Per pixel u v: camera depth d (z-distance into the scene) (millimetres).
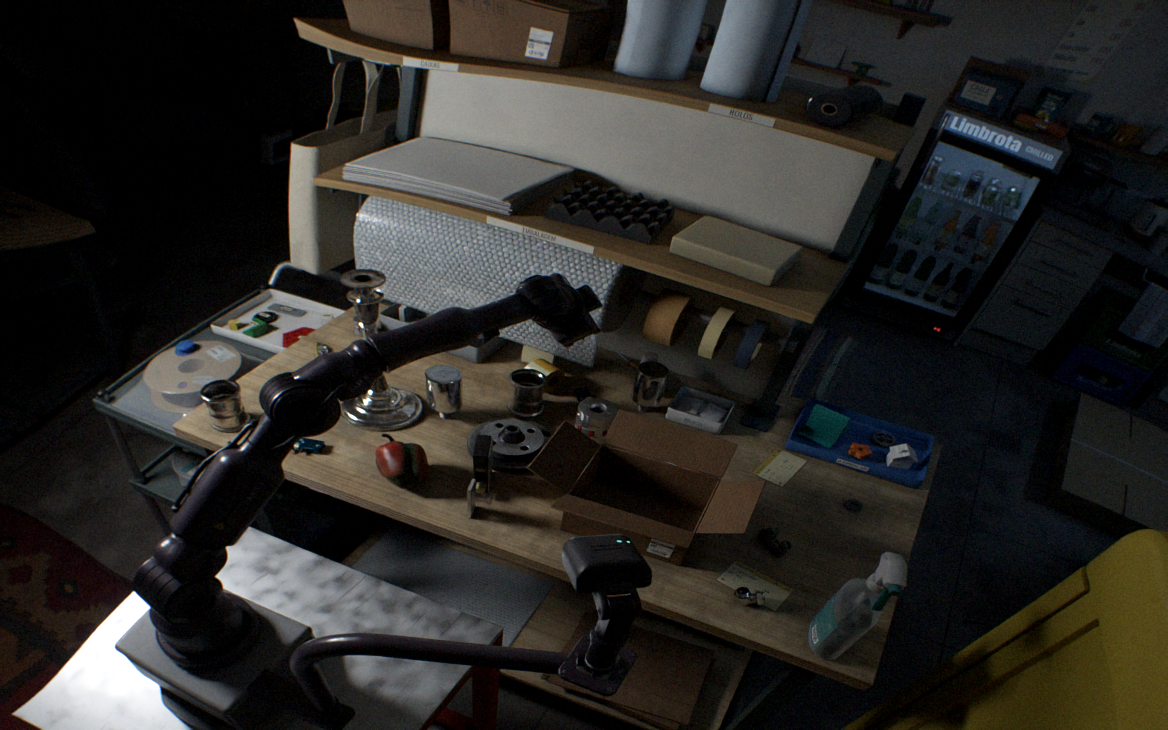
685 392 1433
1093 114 2670
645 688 1659
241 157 3912
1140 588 800
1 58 3879
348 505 2023
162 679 874
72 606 1779
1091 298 3516
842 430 1383
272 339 1549
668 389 1462
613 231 1061
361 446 1210
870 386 3126
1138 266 3242
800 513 1280
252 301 1604
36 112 1909
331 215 1243
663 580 1124
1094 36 2596
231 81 3584
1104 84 2669
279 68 3837
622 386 1443
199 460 1586
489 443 1129
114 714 970
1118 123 2741
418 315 1461
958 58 2747
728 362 1392
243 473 753
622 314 1252
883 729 1356
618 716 1654
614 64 866
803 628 1107
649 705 1632
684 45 820
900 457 1372
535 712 1849
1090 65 2642
